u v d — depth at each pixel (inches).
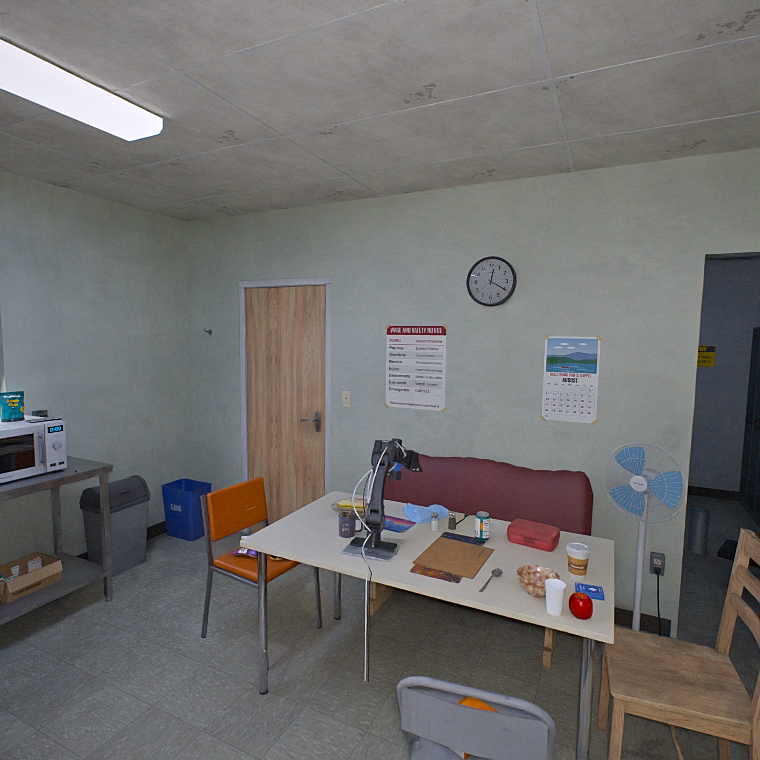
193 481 159.67
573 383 110.04
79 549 132.09
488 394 118.92
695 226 97.61
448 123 83.61
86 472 108.21
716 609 116.57
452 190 118.90
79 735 77.47
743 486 189.68
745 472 188.07
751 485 179.30
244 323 151.38
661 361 102.09
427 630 106.58
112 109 74.87
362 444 135.81
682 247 98.87
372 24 57.43
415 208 123.47
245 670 93.04
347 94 74.09
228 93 74.30
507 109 78.21
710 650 73.17
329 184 118.03
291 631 105.53
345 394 136.75
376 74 68.34
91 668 93.00
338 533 87.37
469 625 108.66
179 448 161.05
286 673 92.37
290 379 145.81
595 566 76.01
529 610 63.41
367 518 81.08
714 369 196.34
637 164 101.21
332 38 60.23
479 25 57.34
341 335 136.04
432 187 119.25
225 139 91.78
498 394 117.84
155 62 66.10
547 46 61.26
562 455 112.38
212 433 160.88
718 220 95.87
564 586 62.79
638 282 102.82
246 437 154.93
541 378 113.10
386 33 59.09
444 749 54.89
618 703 64.23
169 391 156.18
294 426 146.53
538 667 95.06
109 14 56.29
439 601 118.39
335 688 88.61
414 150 95.86
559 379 111.31
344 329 135.46
